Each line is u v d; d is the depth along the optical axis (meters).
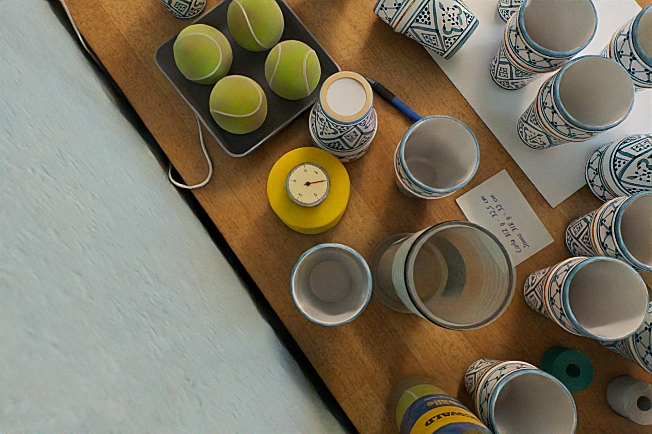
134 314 0.214
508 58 0.456
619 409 0.460
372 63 0.527
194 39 0.453
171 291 0.281
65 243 0.199
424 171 0.502
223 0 0.501
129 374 0.177
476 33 0.530
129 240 0.273
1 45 0.295
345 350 0.484
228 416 0.237
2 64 0.274
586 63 0.421
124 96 0.575
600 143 0.512
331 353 0.484
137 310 0.220
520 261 0.496
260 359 0.368
